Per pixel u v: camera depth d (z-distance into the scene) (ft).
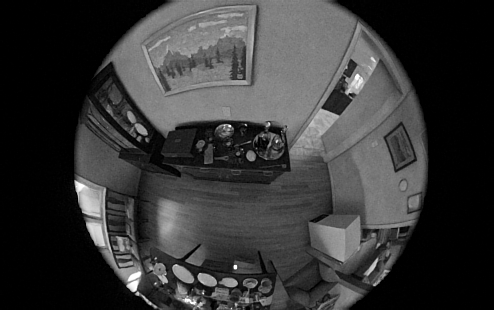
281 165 2.824
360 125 3.139
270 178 3.997
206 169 3.142
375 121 1.879
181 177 5.189
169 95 1.790
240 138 3.101
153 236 3.272
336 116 8.671
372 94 1.741
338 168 4.939
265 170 2.747
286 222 4.579
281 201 5.040
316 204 4.973
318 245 3.233
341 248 1.795
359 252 2.698
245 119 3.036
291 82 1.761
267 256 3.746
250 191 5.190
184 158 2.737
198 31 0.595
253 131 3.234
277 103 2.395
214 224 4.360
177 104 2.230
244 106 2.552
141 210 3.808
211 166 2.699
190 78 1.556
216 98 2.260
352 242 1.670
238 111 2.725
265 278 1.613
